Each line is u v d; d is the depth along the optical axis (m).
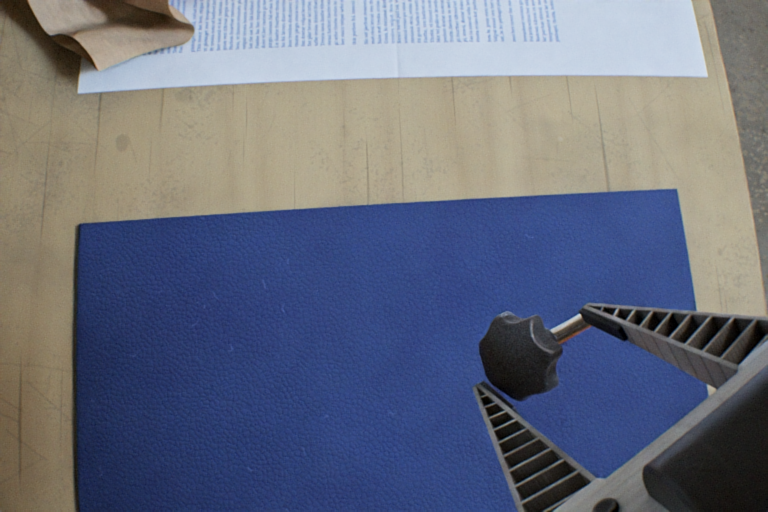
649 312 0.289
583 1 0.592
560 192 0.552
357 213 0.543
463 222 0.542
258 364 0.517
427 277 0.533
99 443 0.502
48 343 0.522
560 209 0.545
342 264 0.534
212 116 0.564
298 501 0.495
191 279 0.531
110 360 0.516
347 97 0.569
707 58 0.581
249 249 0.536
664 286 0.532
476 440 0.506
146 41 0.560
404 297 0.529
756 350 0.222
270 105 0.567
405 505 0.495
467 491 0.498
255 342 0.521
